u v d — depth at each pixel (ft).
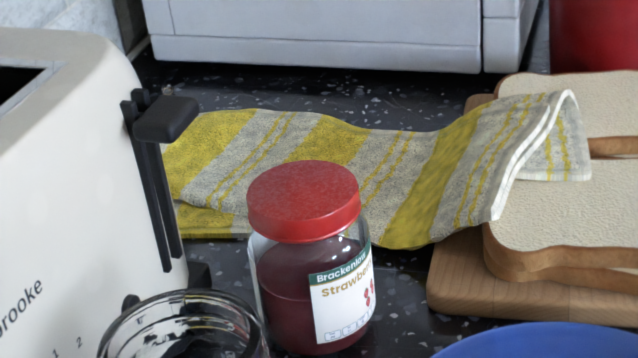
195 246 2.171
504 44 2.571
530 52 2.819
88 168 1.500
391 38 2.658
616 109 2.218
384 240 2.061
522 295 1.839
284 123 2.484
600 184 1.971
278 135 2.450
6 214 1.328
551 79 2.371
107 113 1.549
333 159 2.344
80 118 1.485
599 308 1.798
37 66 1.568
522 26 2.627
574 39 2.461
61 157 1.438
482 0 2.575
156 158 1.674
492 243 1.847
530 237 1.846
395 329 1.873
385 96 2.680
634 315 1.788
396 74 2.786
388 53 2.685
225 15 2.774
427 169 2.224
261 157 2.385
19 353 1.369
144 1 2.829
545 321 1.844
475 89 2.662
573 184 1.981
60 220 1.439
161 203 1.726
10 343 1.348
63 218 1.446
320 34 2.716
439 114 2.565
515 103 2.188
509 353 1.724
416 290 1.966
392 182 2.233
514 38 2.554
